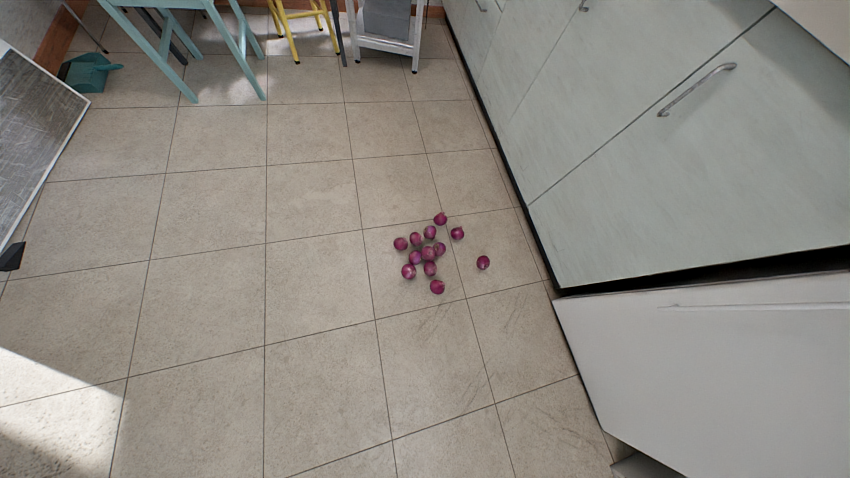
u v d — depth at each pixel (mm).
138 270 838
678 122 518
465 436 807
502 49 1071
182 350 773
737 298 460
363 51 1469
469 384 869
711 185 484
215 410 731
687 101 499
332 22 1527
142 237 880
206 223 935
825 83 349
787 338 409
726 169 460
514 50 994
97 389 706
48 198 879
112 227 876
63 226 852
